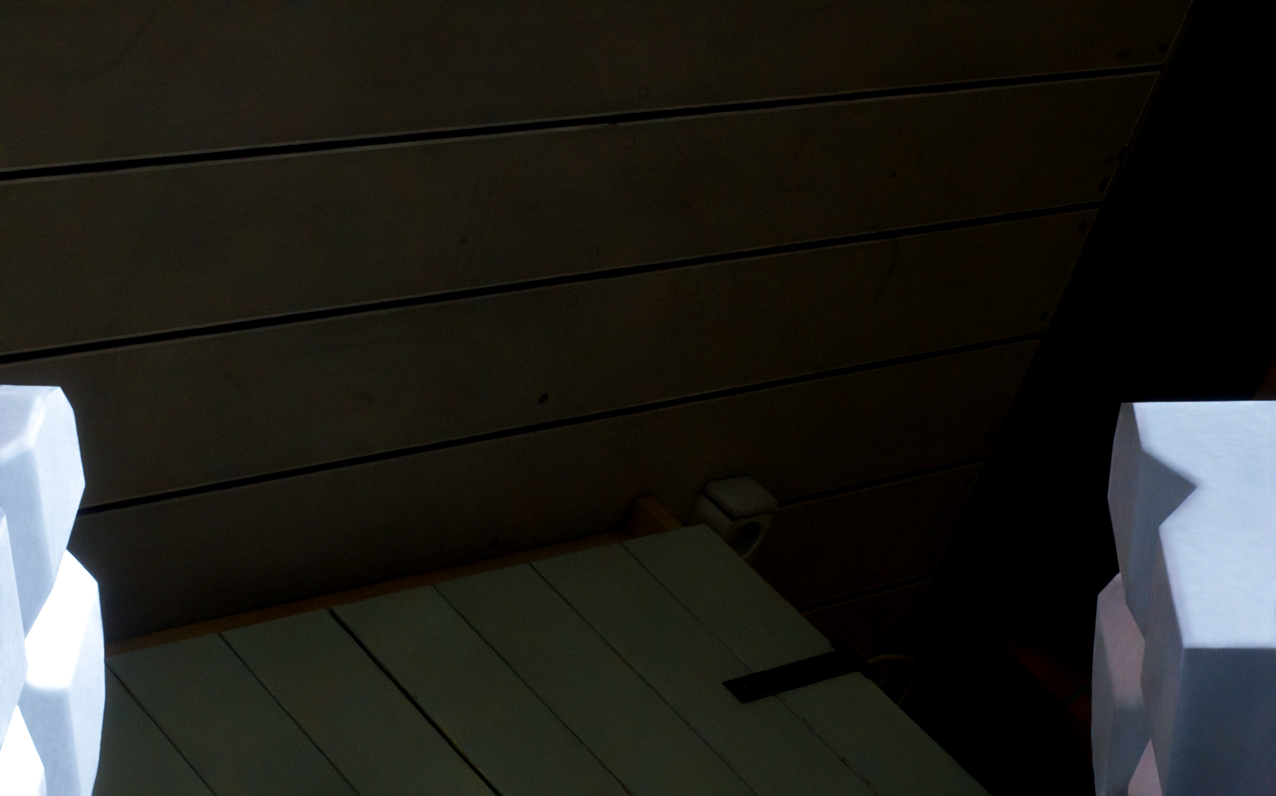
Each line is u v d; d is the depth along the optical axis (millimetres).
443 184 2037
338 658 2076
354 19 1889
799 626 2294
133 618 2093
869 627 2788
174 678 2000
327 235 1992
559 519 2358
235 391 2023
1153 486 103
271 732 1985
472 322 2144
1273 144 2745
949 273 2517
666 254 2246
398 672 2084
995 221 2517
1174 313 2812
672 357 2329
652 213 2206
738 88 2184
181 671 2009
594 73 2070
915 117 2351
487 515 2293
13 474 104
